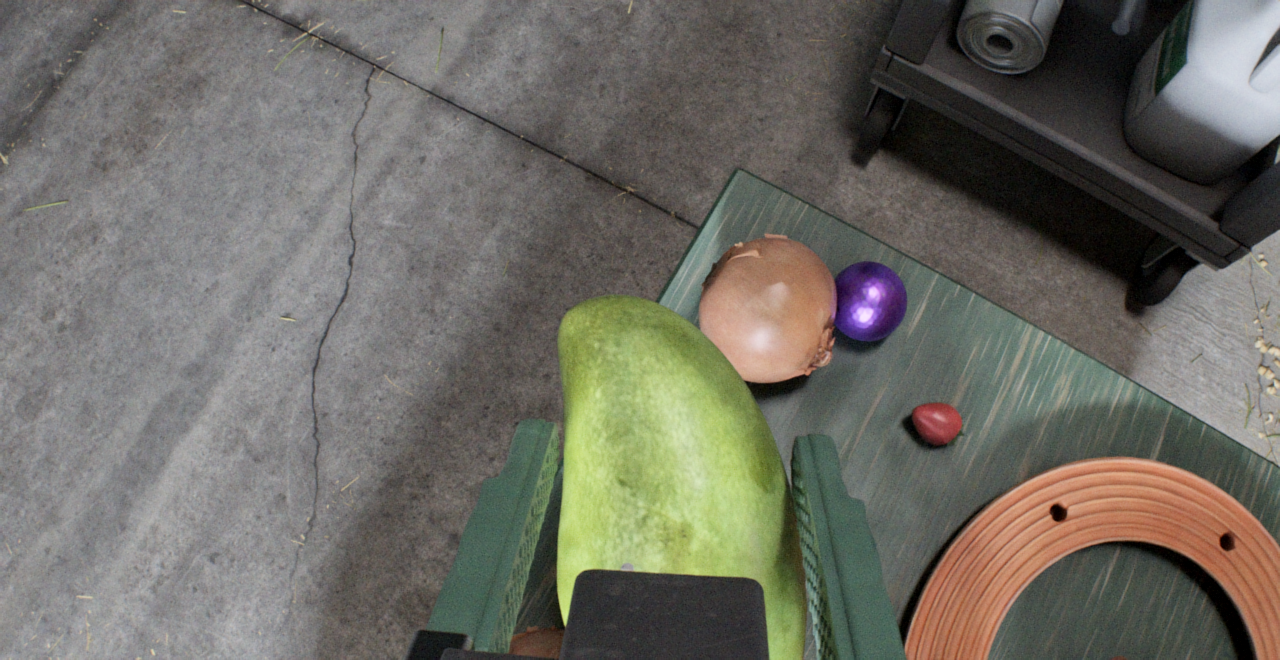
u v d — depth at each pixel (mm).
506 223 1106
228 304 1082
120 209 1125
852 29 1183
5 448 1031
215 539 997
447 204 1115
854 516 215
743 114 1146
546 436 249
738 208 509
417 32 1192
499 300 1077
